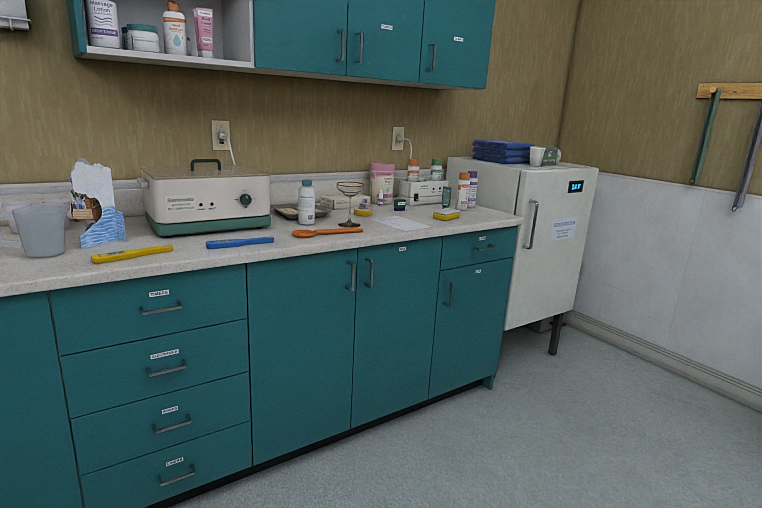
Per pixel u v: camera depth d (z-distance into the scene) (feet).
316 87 6.810
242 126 6.372
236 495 5.501
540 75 9.351
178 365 4.660
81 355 4.138
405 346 6.383
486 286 7.002
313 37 5.496
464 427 6.904
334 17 5.572
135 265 4.149
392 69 6.201
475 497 5.663
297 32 5.377
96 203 4.858
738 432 7.135
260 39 5.172
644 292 9.042
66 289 3.936
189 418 4.788
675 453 6.607
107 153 5.579
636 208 8.969
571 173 7.577
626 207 9.125
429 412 7.201
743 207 7.567
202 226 5.117
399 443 6.501
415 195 7.280
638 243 9.020
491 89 8.721
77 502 4.467
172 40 4.984
